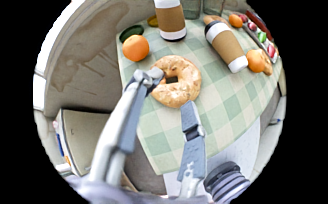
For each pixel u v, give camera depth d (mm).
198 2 178
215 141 111
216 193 92
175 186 236
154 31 195
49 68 121
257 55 72
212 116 123
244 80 117
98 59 310
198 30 167
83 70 303
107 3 110
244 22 123
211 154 106
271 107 500
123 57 194
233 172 132
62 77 227
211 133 117
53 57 112
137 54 144
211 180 175
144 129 143
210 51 148
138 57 152
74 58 213
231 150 225
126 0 131
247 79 114
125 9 165
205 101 131
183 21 119
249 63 102
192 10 197
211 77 137
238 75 123
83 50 217
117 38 229
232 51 92
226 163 203
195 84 110
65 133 281
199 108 131
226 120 114
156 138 135
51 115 326
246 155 180
